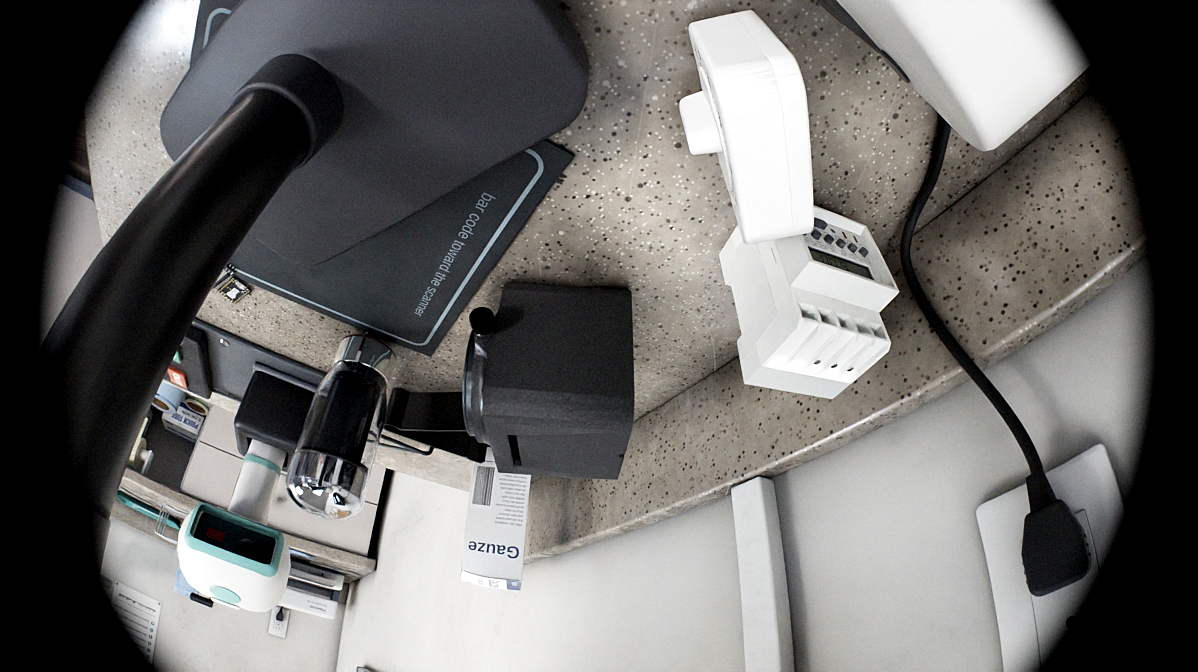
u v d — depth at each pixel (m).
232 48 0.129
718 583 0.294
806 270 0.184
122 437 0.067
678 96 0.194
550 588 0.459
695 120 0.168
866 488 0.235
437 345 0.336
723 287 0.287
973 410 0.198
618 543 0.400
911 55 0.073
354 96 0.150
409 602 0.856
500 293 0.295
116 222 0.236
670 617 0.314
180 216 0.088
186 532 0.241
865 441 0.248
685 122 0.171
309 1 0.121
